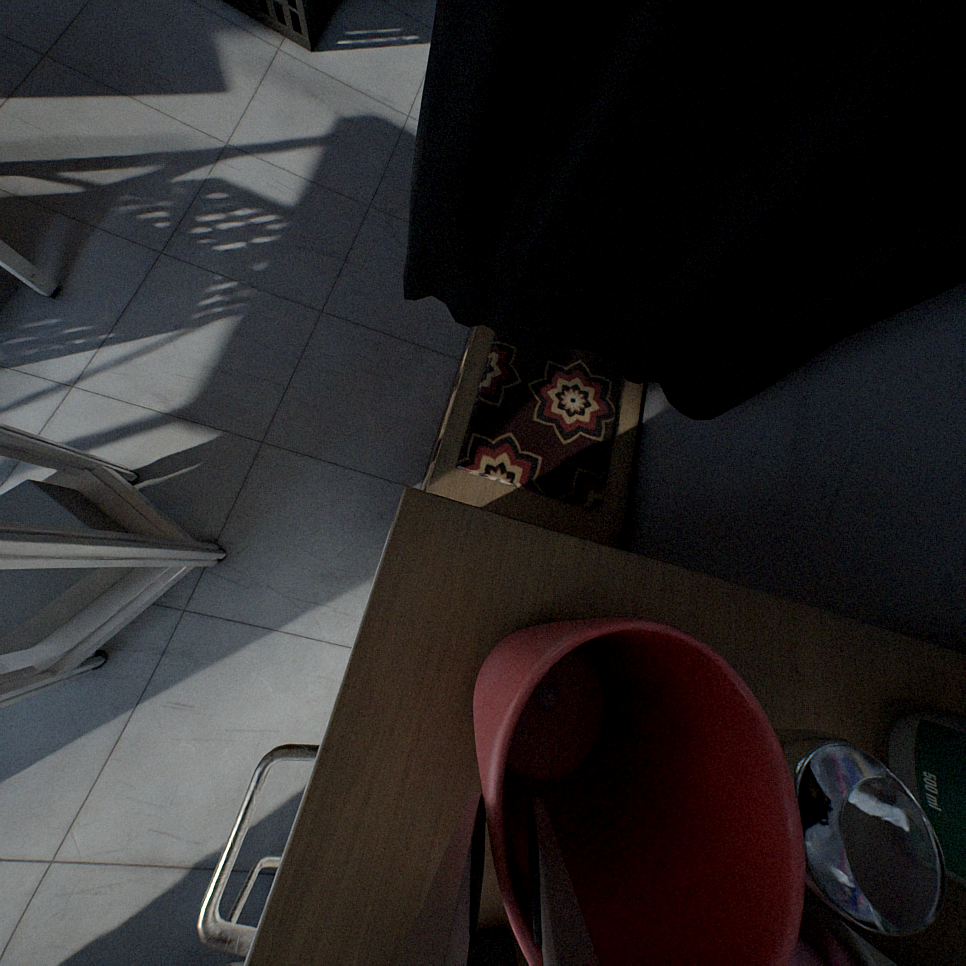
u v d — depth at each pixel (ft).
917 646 0.903
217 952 2.607
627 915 0.445
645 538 2.316
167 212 3.686
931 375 1.223
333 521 3.354
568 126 0.850
